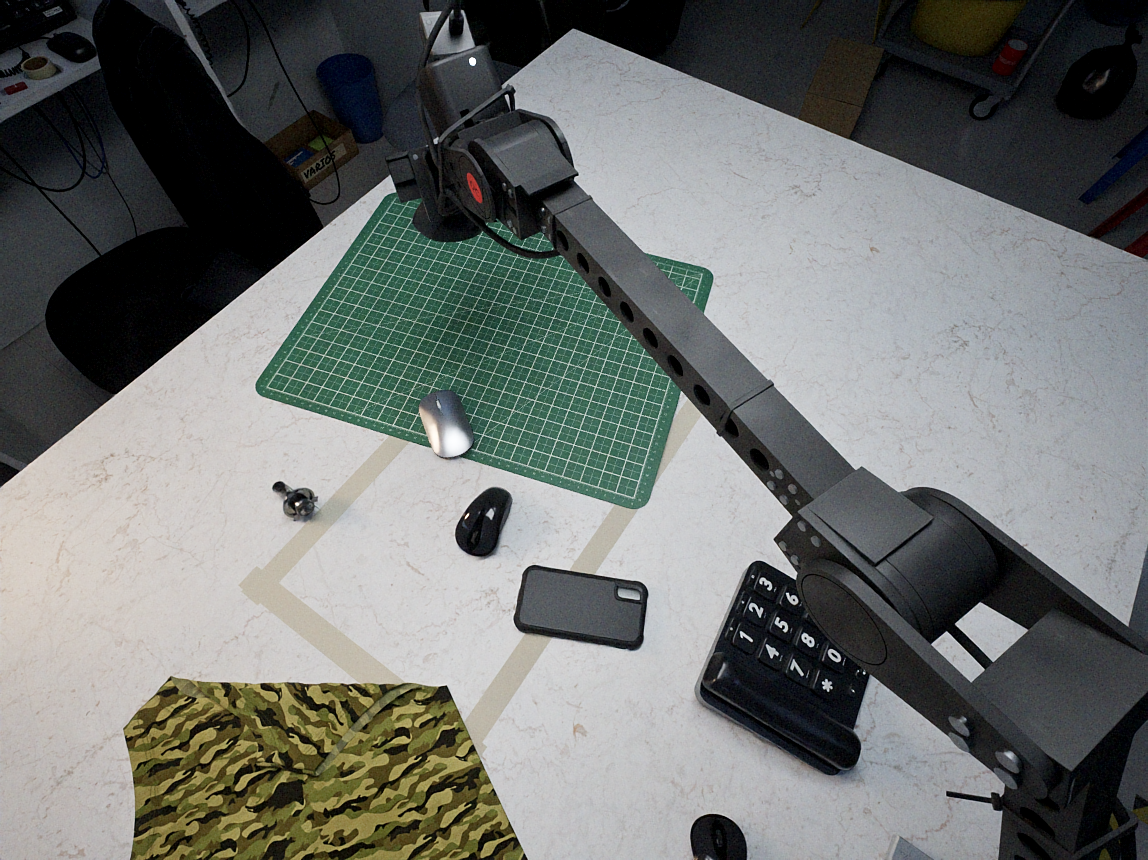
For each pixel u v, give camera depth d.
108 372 1.237
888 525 0.293
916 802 0.631
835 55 2.171
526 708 0.667
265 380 0.860
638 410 0.847
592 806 0.624
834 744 0.610
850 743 0.613
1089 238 1.024
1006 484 0.805
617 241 0.408
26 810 0.615
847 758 0.608
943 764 0.648
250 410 0.840
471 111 0.468
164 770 0.632
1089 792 0.252
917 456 0.823
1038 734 0.239
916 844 0.613
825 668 0.665
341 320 0.913
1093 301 0.958
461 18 0.509
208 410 0.839
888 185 1.079
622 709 0.668
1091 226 2.141
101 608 0.710
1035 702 0.249
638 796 0.629
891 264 0.989
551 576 0.722
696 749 0.651
